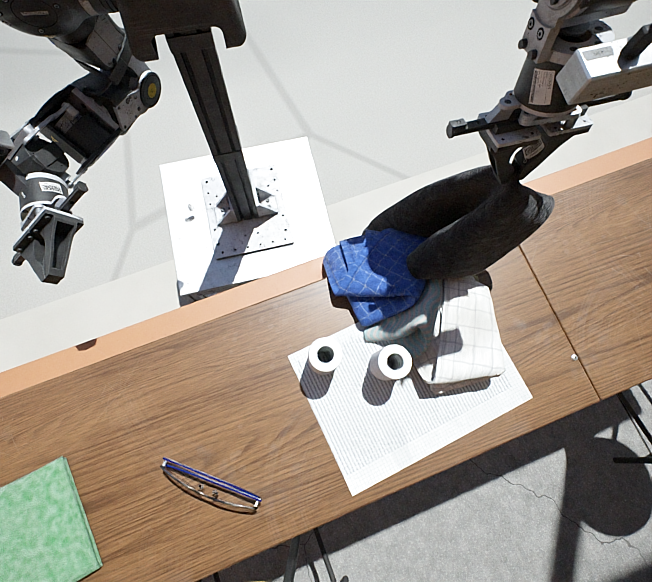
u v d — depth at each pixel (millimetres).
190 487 512
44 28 478
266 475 549
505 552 1393
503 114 366
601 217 658
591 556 1400
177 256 1111
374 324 596
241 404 570
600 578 1385
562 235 649
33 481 528
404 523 1404
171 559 521
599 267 637
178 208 1145
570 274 633
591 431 1499
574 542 1408
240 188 963
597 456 1478
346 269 600
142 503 536
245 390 575
